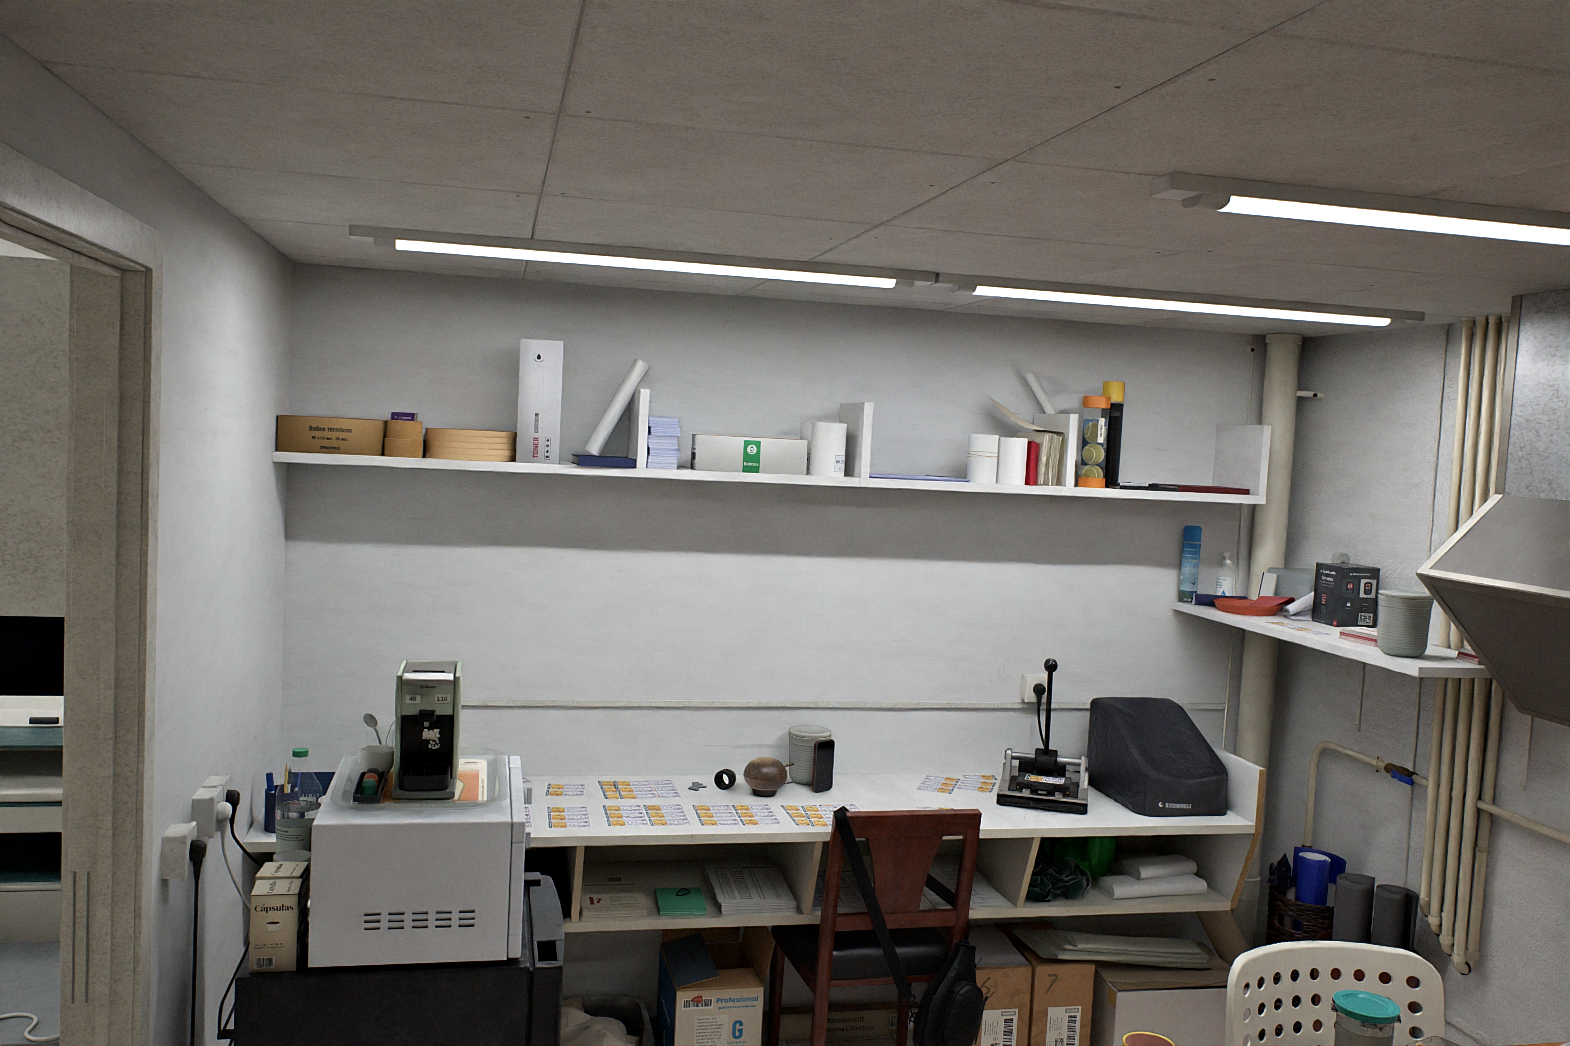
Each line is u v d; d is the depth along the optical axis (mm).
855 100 1541
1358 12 1151
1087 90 1447
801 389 3907
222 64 1525
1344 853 3959
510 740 3802
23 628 4215
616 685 3856
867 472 3695
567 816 3450
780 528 3926
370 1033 2346
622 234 2721
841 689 4008
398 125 1800
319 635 3663
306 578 3643
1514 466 2935
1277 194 1881
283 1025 2312
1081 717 4191
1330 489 4085
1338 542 4038
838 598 3983
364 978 2336
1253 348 4206
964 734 4108
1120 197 2048
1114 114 1544
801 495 3932
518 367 3723
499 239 2847
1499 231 1978
